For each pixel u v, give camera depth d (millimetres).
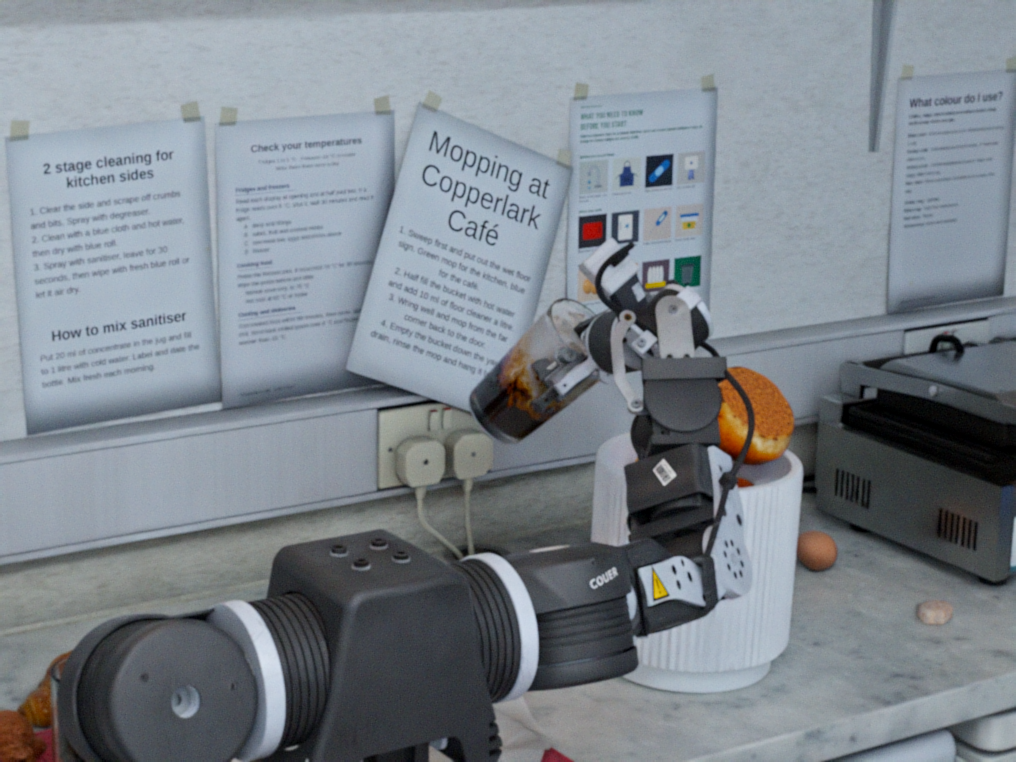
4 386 2192
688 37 2563
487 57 2418
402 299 2376
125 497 2240
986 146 2867
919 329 2874
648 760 1992
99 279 2219
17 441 2203
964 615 2365
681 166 2597
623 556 1564
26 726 1926
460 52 2397
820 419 2662
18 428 2211
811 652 2252
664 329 1827
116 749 1361
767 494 2087
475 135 2419
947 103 2812
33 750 1933
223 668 1392
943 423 2528
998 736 2234
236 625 1427
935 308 2876
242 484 2312
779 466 2197
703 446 1780
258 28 2257
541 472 2578
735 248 2675
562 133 2496
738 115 2631
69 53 2151
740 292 2695
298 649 1421
